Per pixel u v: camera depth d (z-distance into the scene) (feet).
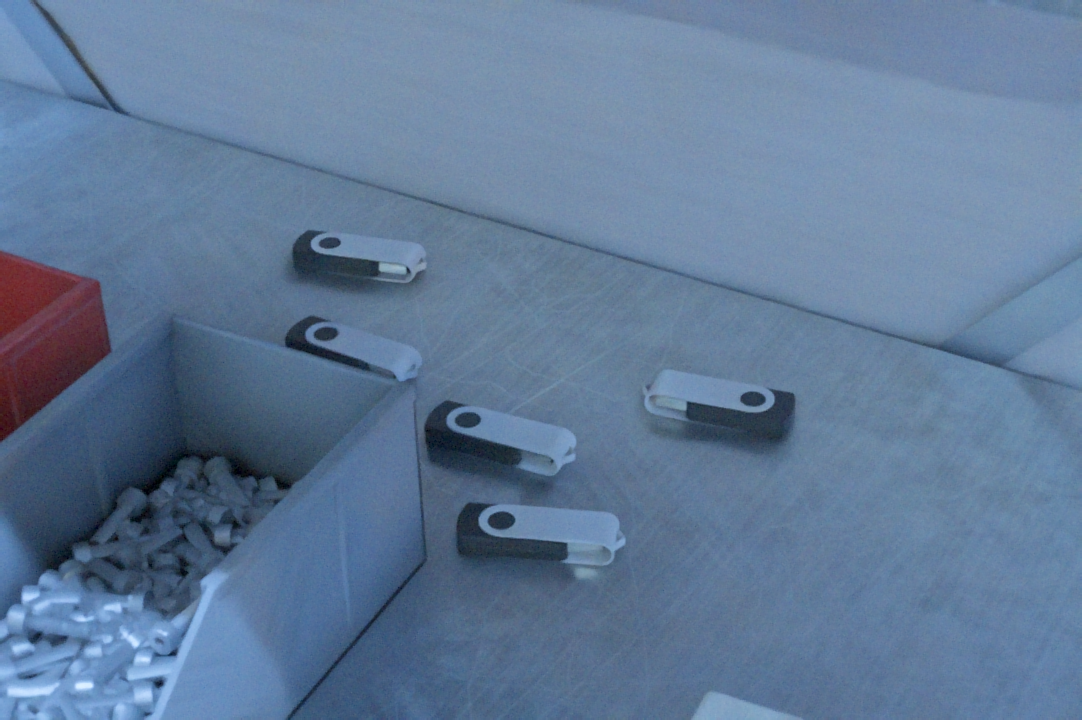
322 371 2.069
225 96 2.994
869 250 2.514
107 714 1.865
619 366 2.473
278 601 1.879
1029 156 2.323
